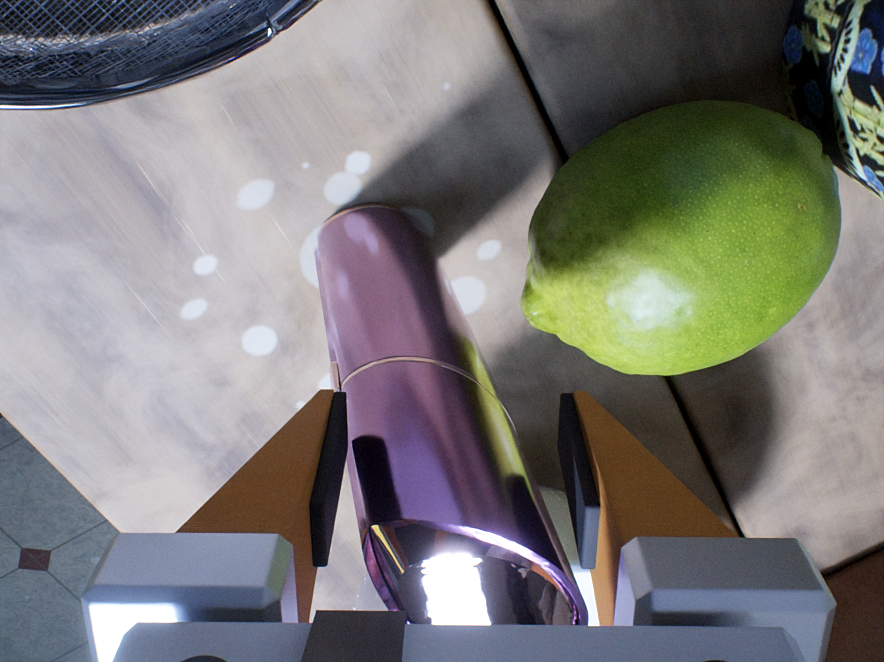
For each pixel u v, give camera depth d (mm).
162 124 212
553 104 226
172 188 219
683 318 193
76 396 241
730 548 107
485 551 135
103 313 231
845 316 272
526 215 239
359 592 248
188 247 227
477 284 246
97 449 250
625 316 196
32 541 1295
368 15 208
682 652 89
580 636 91
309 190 225
